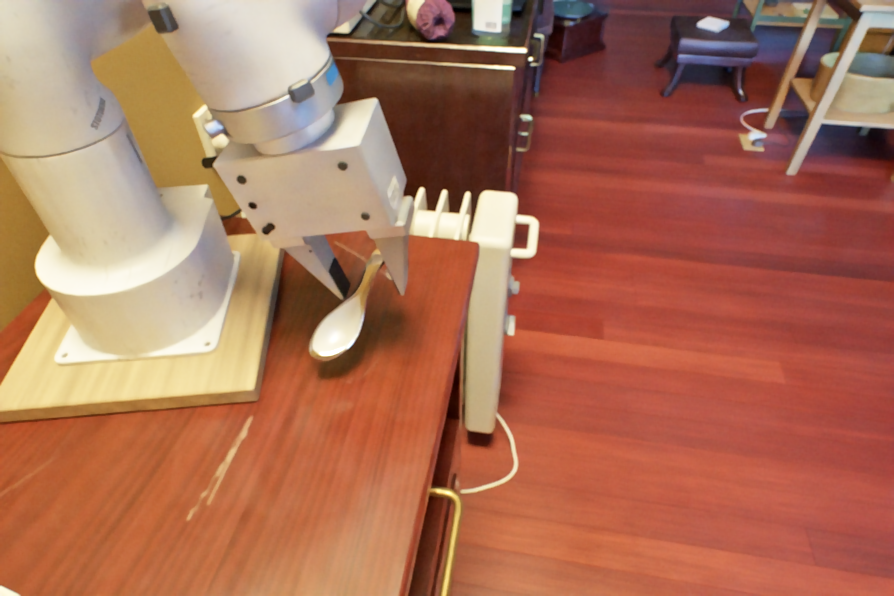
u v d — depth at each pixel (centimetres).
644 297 163.9
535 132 236.1
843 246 179.7
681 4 354.0
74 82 33.7
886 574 108.1
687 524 115.5
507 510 118.1
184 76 76.2
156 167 72.7
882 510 117.2
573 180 209.2
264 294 50.9
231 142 35.6
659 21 332.1
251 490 39.2
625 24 329.0
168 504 38.6
